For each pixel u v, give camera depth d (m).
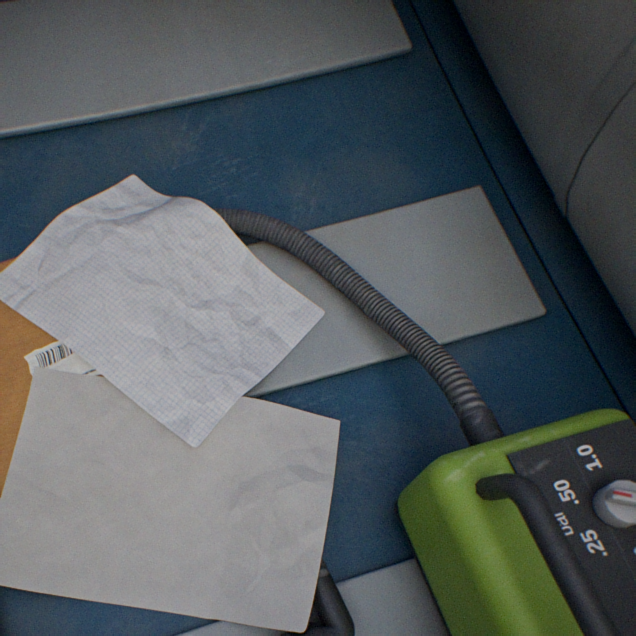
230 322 0.627
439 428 0.617
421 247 0.671
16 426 0.572
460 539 0.461
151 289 0.609
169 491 0.573
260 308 0.636
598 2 0.520
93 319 0.588
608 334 0.654
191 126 0.716
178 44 0.737
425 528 0.506
